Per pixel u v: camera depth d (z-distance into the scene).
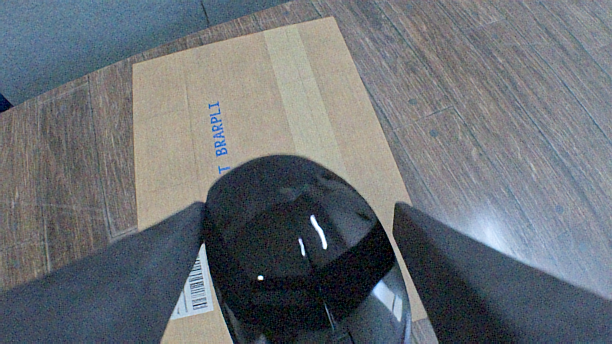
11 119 0.515
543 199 0.419
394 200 0.426
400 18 0.558
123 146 0.480
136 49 0.800
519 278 0.078
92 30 0.716
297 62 0.522
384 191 0.431
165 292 0.095
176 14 0.770
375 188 0.433
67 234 0.428
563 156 0.442
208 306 0.383
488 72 0.505
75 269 0.080
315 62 0.520
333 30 0.547
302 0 0.585
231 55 0.535
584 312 0.062
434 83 0.500
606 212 0.406
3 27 0.619
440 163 0.447
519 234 0.402
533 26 0.544
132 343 0.073
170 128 0.484
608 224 0.399
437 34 0.540
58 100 0.523
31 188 0.459
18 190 0.459
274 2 0.842
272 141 0.467
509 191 0.426
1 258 0.417
